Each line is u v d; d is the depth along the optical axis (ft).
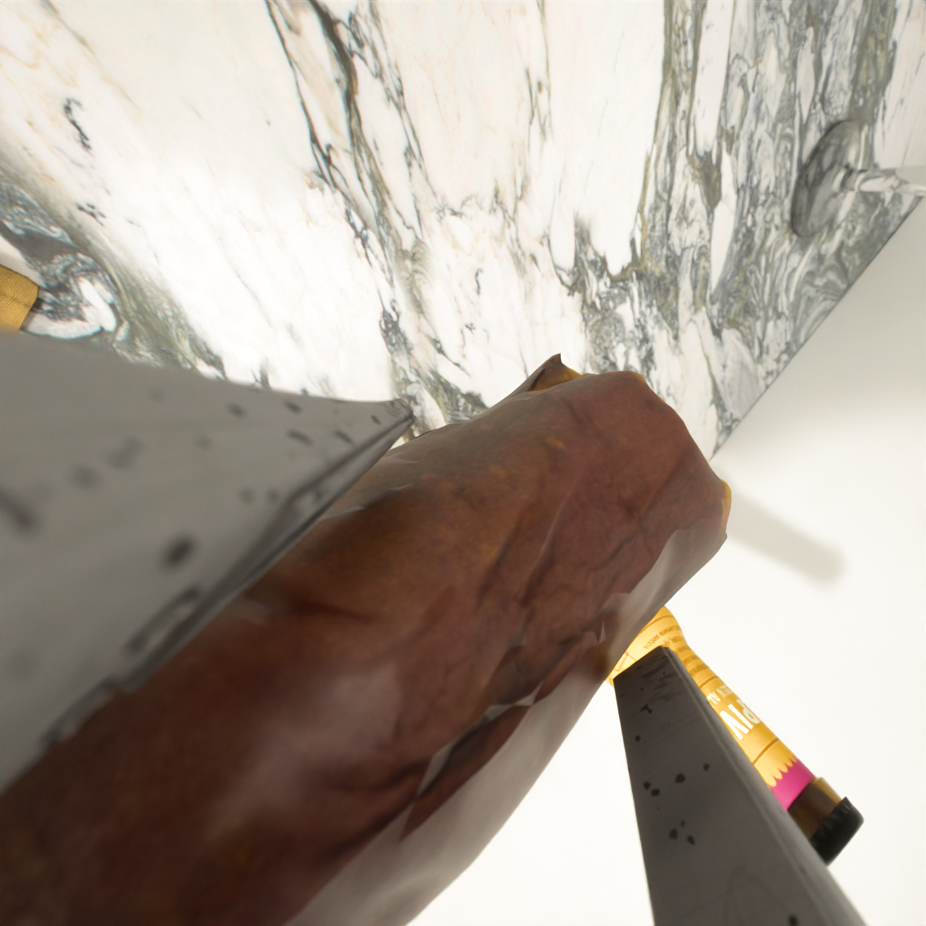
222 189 0.580
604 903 1.316
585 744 1.492
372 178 0.659
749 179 1.078
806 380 1.520
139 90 0.513
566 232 0.871
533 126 0.752
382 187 0.670
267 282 0.644
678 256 1.065
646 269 1.028
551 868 1.426
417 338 0.797
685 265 1.091
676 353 1.226
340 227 0.662
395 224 0.700
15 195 0.499
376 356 0.771
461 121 0.691
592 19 0.734
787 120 1.060
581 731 1.514
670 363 1.232
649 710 0.254
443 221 0.736
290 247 0.641
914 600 1.171
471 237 0.773
